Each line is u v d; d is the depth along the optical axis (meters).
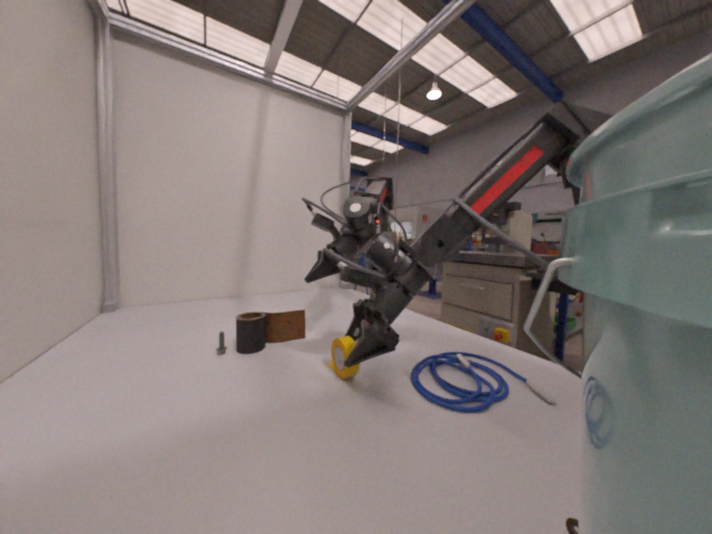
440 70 7.408
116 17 0.684
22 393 0.334
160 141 0.781
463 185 11.451
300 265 1.071
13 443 0.254
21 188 0.401
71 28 0.549
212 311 0.738
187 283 0.847
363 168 17.789
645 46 6.314
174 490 0.213
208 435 0.274
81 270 0.588
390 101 9.191
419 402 0.342
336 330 0.610
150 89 0.758
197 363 0.431
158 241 0.795
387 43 6.519
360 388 0.371
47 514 0.190
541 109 8.722
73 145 0.558
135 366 0.414
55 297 0.487
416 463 0.246
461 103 9.216
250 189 0.938
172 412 0.308
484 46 6.518
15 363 0.384
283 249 1.025
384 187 0.722
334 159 1.127
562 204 8.241
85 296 0.606
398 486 0.222
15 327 0.385
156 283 0.800
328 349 0.502
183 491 0.212
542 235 2.341
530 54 6.682
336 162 1.134
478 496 0.215
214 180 0.871
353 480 0.227
